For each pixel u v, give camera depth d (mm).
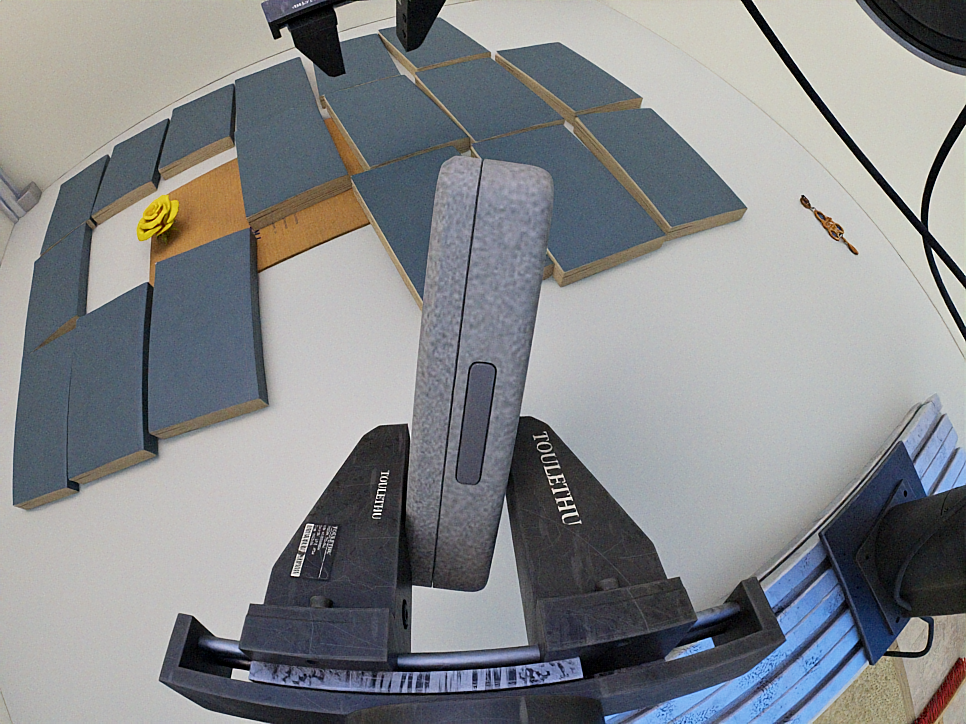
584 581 95
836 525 218
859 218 401
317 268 371
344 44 540
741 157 436
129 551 262
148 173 435
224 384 302
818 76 371
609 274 360
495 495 114
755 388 312
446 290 98
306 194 387
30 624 215
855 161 387
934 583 143
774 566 237
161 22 423
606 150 403
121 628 232
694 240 377
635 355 327
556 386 318
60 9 280
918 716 537
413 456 112
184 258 354
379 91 460
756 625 78
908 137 292
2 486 276
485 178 92
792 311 342
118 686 208
